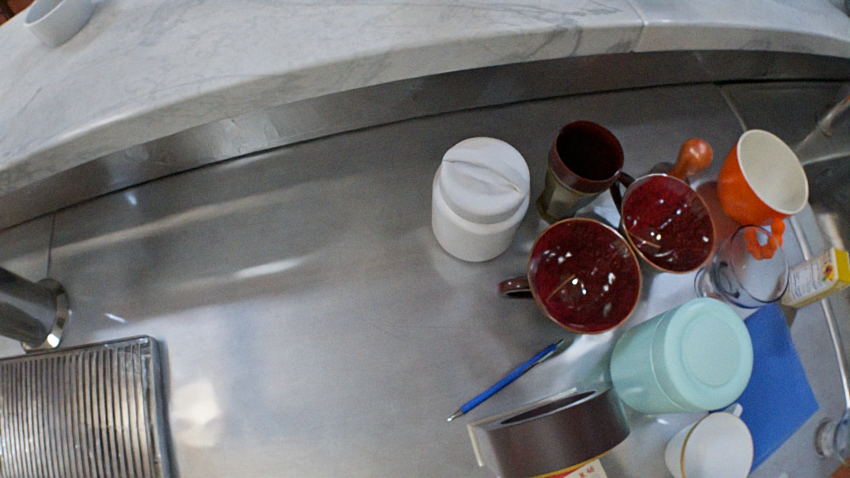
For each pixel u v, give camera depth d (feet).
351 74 1.059
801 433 1.173
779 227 1.243
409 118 1.701
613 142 1.232
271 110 1.471
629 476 1.188
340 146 1.678
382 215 1.558
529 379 1.326
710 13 1.087
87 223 1.584
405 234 1.528
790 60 1.678
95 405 1.226
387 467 1.233
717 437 1.132
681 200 1.335
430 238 1.520
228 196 1.607
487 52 1.081
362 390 1.327
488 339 1.380
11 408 1.199
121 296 1.456
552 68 1.571
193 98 0.987
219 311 1.432
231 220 1.566
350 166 1.641
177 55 1.036
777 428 1.166
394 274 1.472
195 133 1.467
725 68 1.708
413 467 1.232
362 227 1.542
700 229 1.286
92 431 1.194
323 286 1.461
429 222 1.543
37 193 1.456
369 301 1.438
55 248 1.542
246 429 1.278
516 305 1.421
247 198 1.600
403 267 1.481
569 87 1.700
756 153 1.458
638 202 1.398
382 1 1.079
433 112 1.696
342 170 1.635
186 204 1.600
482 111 1.730
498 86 1.621
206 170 1.658
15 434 1.158
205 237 1.542
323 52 1.006
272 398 1.318
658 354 0.995
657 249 1.442
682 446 1.039
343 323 1.411
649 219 1.453
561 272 1.414
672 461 1.088
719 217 1.528
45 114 0.994
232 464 1.233
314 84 1.060
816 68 1.756
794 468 1.123
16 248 1.549
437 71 1.115
